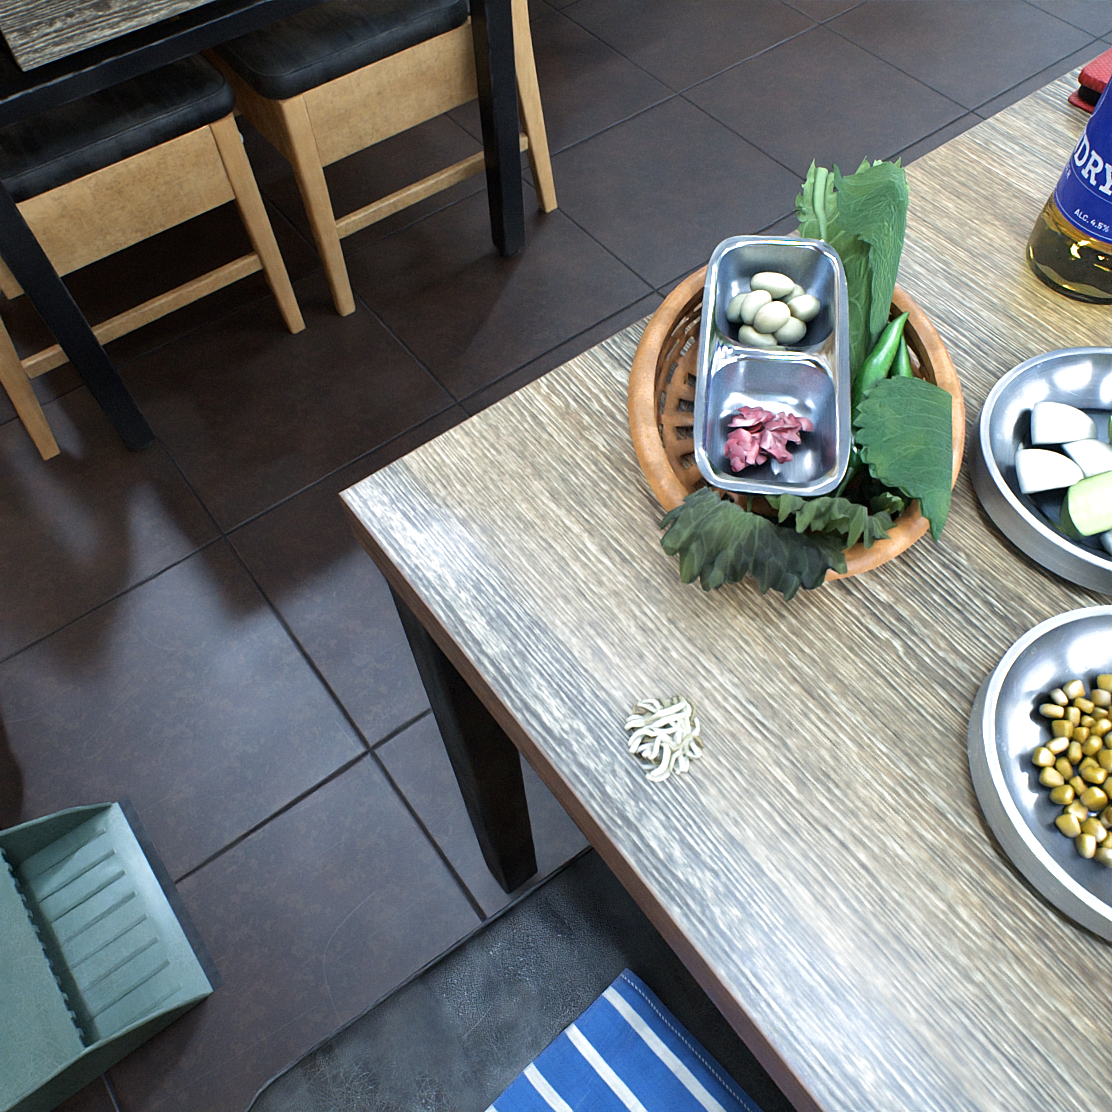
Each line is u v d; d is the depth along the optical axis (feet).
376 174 5.678
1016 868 1.156
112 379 4.168
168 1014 3.142
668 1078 1.900
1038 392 1.511
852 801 1.205
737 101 5.992
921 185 1.855
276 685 3.891
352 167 5.720
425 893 3.433
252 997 3.261
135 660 3.967
